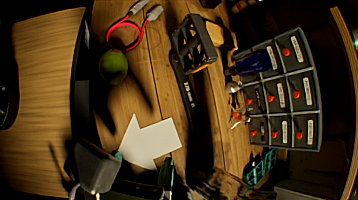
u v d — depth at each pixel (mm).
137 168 258
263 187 513
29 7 615
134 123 265
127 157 252
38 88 209
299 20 241
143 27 279
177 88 309
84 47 980
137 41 282
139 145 264
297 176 336
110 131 246
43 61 217
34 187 162
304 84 196
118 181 122
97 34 246
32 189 156
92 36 241
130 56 274
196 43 216
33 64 201
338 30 93
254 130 355
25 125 181
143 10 294
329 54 195
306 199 225
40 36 206
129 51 270
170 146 289
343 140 161
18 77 175
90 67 239
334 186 169
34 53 200
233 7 405
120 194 102
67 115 245
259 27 403
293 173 358
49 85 226
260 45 290
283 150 399
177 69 298
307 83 188
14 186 124
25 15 605
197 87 328
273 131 279
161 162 279
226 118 353
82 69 971
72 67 263
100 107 243
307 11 200
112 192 102
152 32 298
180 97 309
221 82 358
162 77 298
